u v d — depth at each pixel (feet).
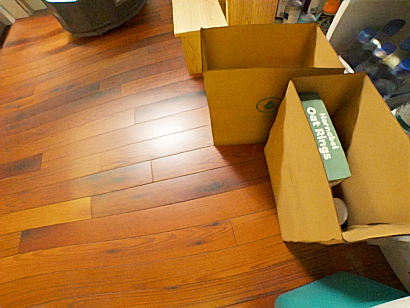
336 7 1.564
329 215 0.872
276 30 1.446
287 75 1.211
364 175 1.239
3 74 3.428
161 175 2.148
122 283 1.734
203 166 2.135
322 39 1.335
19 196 2.249
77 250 1.902
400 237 1.337
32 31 4.008
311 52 1.554
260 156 2.107
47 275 1.821
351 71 1.496
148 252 1.841
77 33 3.272
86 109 2.682
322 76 1.120
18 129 2.745
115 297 1.683
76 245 1.925
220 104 1.529
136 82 2.756
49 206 2.145
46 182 2.284
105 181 2.193
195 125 2.346
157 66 2.839
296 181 1.268
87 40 3.490
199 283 1.680
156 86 2.670
